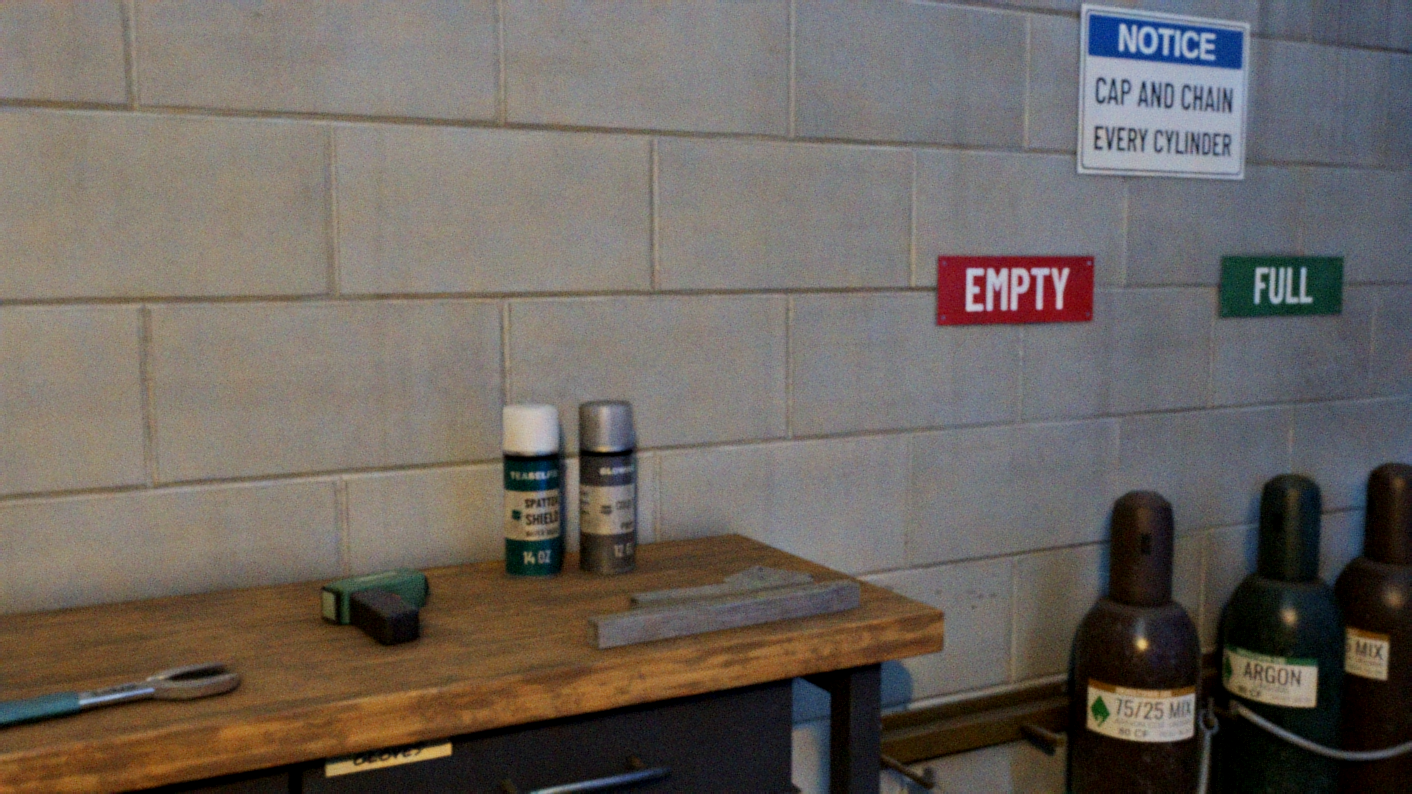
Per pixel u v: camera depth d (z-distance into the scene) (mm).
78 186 1336
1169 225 2033
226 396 1423
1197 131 2036
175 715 1025
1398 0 2223
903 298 1818
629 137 1609
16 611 1351
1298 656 1962
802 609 1299
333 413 1477
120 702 1043
